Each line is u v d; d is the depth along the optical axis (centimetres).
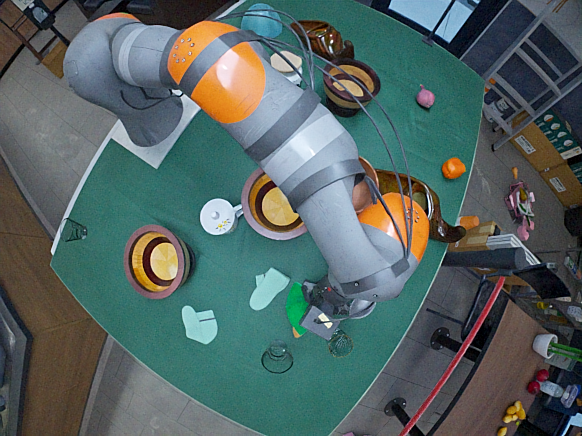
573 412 82.0
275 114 27.5
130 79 33.4
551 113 106.1
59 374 77.9
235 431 126.2
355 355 64.6
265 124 28.1
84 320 95.8
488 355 66.6
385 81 78.4
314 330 42.2
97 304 63.7
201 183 70.6
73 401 94.7
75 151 152.1
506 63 116.0
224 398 61.2
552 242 153.7
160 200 69.6
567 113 101.1
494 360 66.1
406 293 67.7
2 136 154.0
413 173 73.2
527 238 146.1
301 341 65.0
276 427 60.0
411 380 135.0
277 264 68.0
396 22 85.5
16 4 41.1
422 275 68.6
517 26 83.3
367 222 33.3
